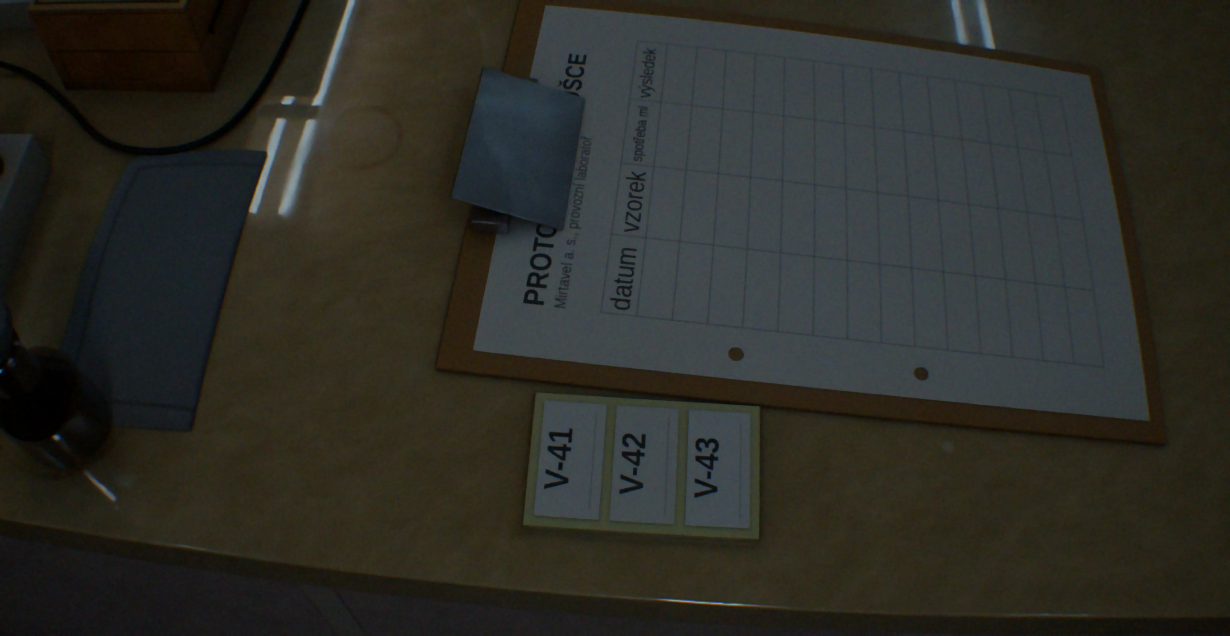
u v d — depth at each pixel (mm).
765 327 463
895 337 461
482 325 462
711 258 481
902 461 435
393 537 416
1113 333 464
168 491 423
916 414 443
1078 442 440
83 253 482
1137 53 565
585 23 556
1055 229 493
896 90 536
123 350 454
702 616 419
